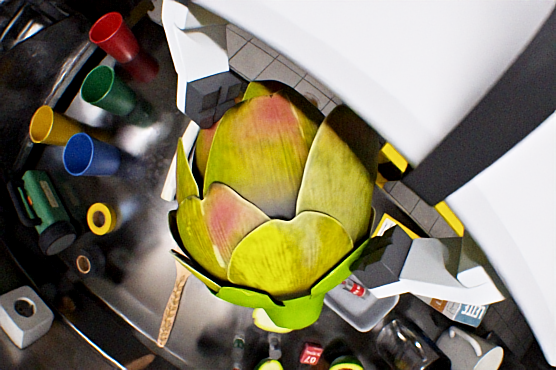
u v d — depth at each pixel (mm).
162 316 405
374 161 78
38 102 308
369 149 73
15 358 157
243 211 66
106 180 375
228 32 1203
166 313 391
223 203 67
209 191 68
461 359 379
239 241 67
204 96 65
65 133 308
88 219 357
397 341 402
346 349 453
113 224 374
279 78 1263
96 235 379
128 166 379
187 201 74
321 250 69
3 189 325
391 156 487
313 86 1290
